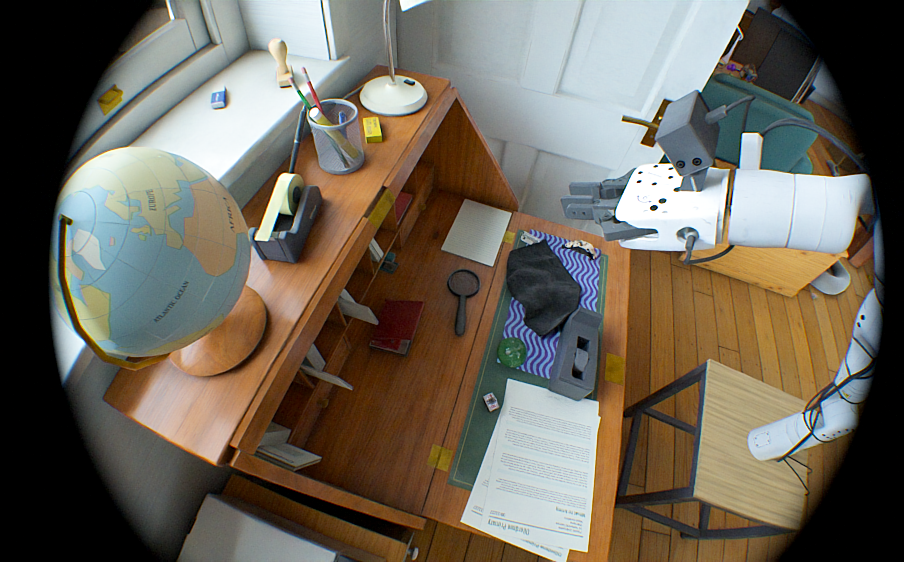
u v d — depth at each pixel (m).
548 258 0.987
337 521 0.713
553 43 0.879
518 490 0.678
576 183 0.440
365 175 0.637
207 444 0.378
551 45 0.885
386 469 0.677
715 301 1.917
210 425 0.389
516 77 0.987
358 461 0.679
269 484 0.863
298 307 0.484
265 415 0.419
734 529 1.015
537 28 0.860
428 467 0.687
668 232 0.347
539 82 0.971
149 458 0.514
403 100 0.741
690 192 0.342
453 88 0.848
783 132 1.685
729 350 1.753
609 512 0.669
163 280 0.259
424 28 0.924
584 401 0.789
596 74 0.916
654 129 0.926
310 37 0.678
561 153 1.133
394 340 0.792
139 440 0.488
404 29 0.937
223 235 0.305
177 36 0.560
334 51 0.697
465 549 1.202
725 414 0.950
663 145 0.303
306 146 0.666
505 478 0.688
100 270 0.229
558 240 1.041
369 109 0.740
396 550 0.696
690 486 0.867
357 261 0.562
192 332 0.305
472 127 0.909
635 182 0.390
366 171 0.643
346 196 0.605
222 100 0.590
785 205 0.284
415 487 0.665
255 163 0.604
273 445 0.555
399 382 0.772
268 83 0.649
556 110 1.024
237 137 0.555
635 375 1.632
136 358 0.417
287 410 0.632
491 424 0.744
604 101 0.977
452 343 0.834
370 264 0.774
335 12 0.648
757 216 0.299
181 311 0.279
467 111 0.889
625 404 1.552
